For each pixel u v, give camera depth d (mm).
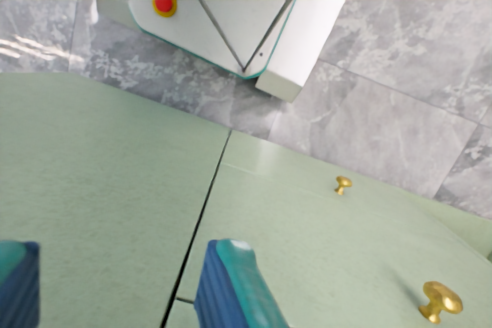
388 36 764
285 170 550
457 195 921
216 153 495
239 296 61
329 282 259
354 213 460
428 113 833
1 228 185
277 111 822
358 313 233
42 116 375
